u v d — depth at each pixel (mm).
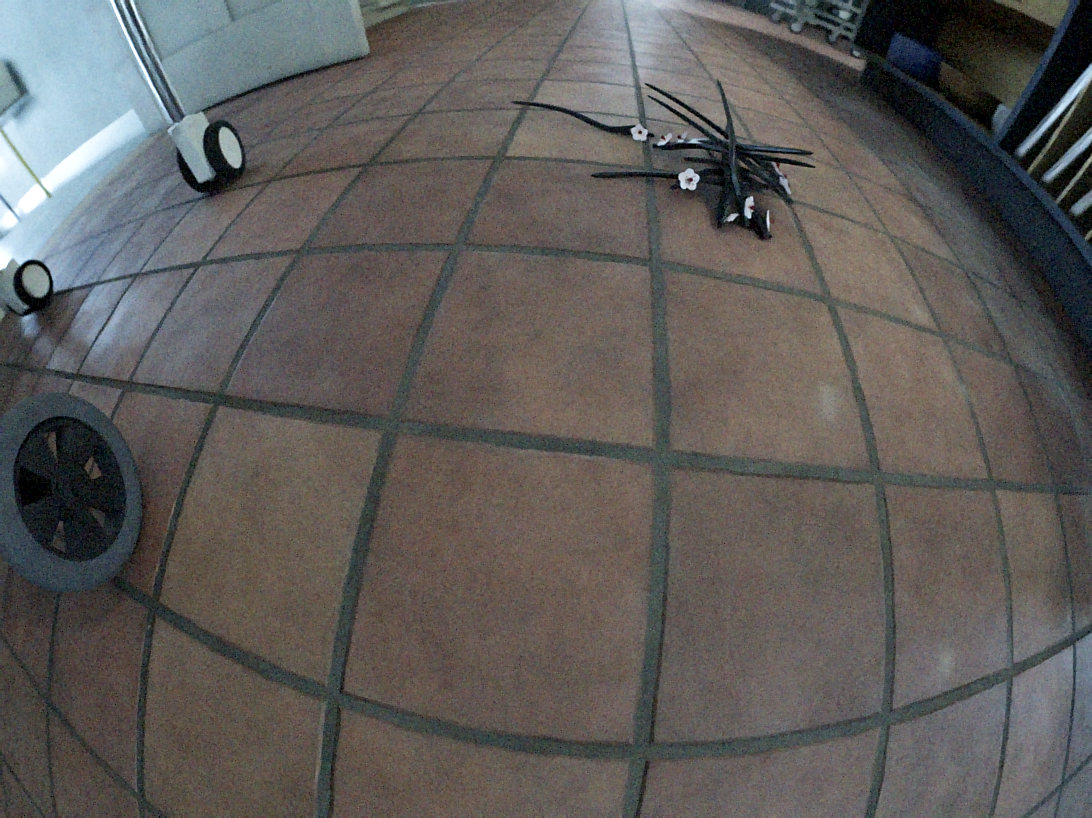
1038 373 247
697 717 145
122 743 102
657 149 358
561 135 367
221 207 339
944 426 213
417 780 129
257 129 466
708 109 437
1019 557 162
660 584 175
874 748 124
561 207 299
